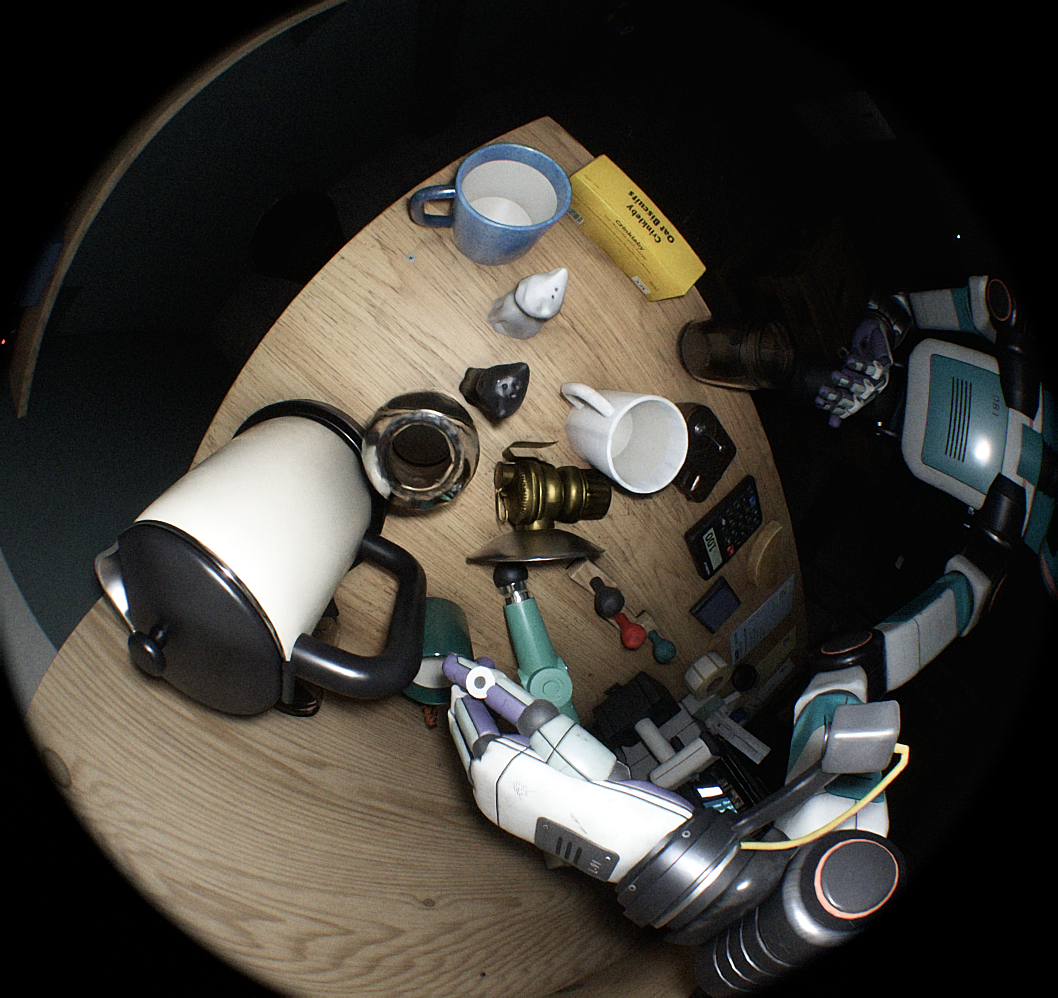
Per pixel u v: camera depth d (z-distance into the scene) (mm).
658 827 81
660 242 228
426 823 254
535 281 189
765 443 417
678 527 424
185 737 131
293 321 235
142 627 84
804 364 458
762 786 2021
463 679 161
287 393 257
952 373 155
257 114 198
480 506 346
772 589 564
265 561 125
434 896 166
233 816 112
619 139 844
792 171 954
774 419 1546
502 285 272
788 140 830
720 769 2472
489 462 332
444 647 294
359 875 146
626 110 767
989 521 112
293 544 150
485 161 164
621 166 907
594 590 378
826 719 133
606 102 739
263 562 123
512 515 305
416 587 238
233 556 108
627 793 98
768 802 63
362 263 233
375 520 306
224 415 243
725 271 1175
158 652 77
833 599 2812
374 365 272
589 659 476
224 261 594
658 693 473
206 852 61
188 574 88
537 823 101
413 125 643
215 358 778
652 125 814
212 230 437
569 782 107
